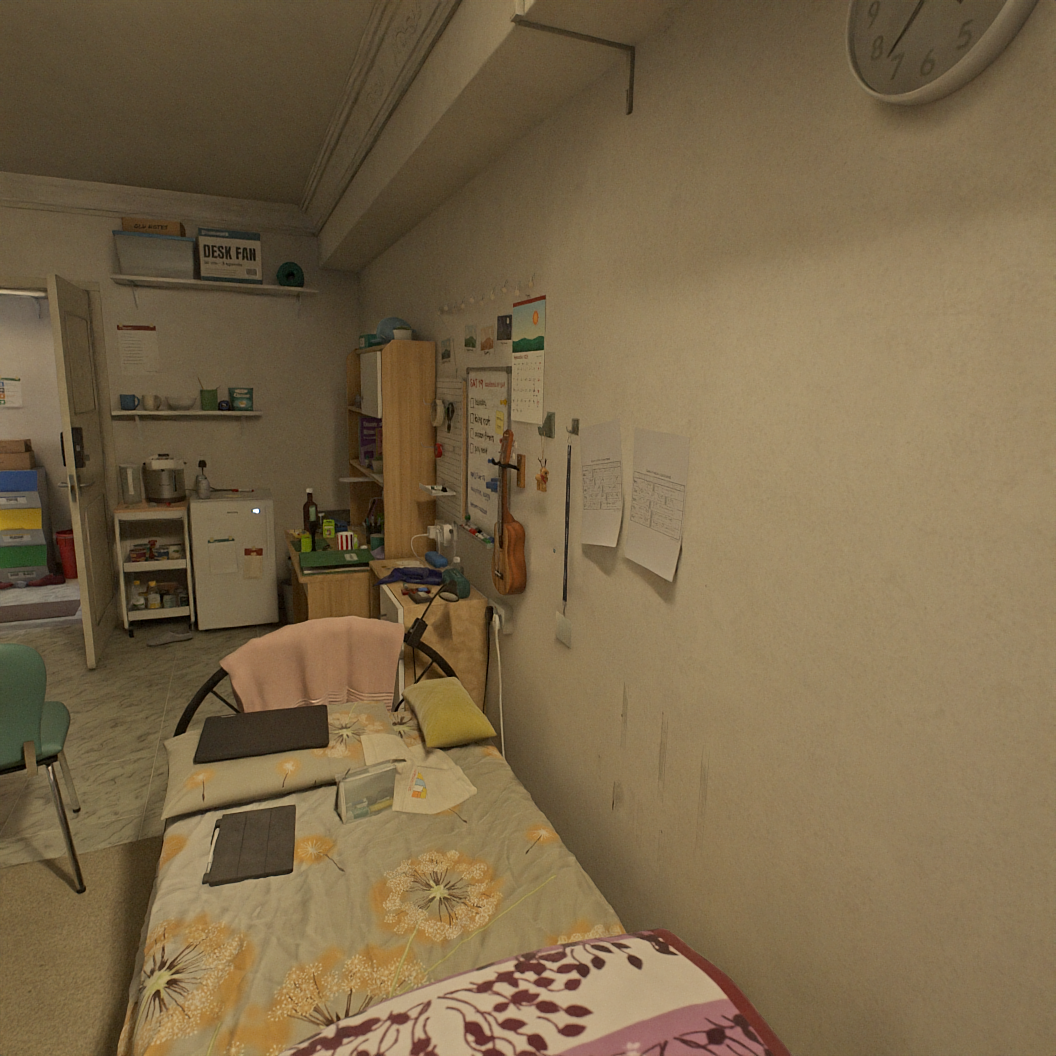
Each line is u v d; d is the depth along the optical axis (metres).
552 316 1.937
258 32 2.198
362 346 3.741
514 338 2.194
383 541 3.346
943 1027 0.931
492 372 2.382
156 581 4.597
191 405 4.359
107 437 4.328
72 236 4.080
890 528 0.965
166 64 2.440
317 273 4.624
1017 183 0.786
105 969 1.881
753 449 1.212
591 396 1.751
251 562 4.334
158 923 1.427
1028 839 0.815
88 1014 1.748
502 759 2.081
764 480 1.191
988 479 0.835
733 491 1.267
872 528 0.992
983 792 0.862
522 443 2.190
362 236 3.528
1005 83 0.793
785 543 1.153
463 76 1.715
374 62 2.312
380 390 2.974
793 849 1.175
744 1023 0.960
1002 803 0.841
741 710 1.280
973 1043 0.892
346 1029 0.939
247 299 4.493
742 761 1.285
